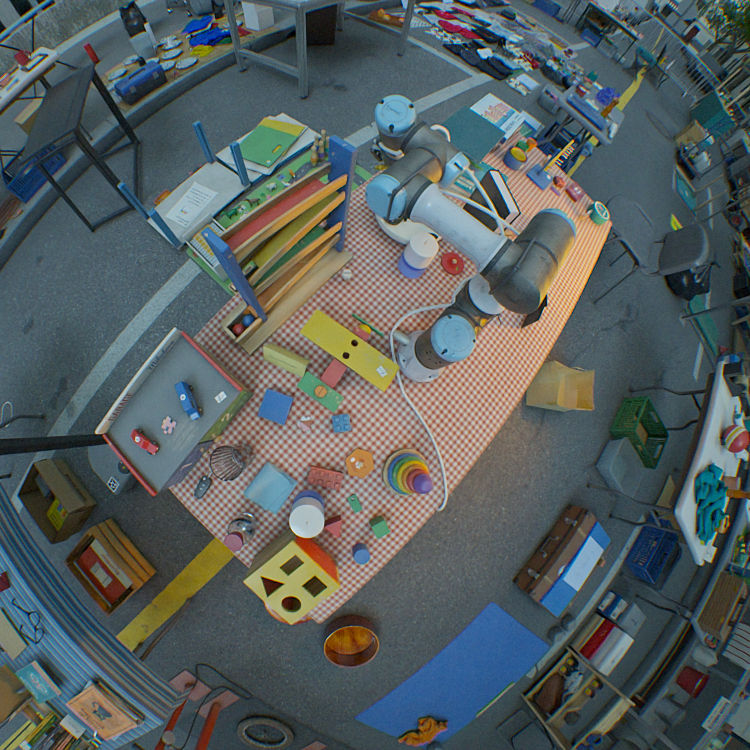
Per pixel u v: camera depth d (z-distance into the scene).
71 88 0.873
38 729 0.396
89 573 1.155
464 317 0.527
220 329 0.712
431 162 0.332
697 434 0.823
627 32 1.613
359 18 1.633
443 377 0.712
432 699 1.231
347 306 0.727
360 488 0.677
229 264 0.410
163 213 1.497
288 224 0.520
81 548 1.192
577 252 0.777
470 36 1.929
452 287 0.741
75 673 0.562
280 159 1.546
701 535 0.647
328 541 0.661
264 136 1.540
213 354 0.705
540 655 1.267
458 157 0.337
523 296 0.305
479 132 0.674
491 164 0.806
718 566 0.685
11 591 0.587
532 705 1.097
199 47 1.600
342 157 0.425
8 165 1.233
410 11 1.352
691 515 0.697
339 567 0.653
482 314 0.522
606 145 1.066
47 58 0.769
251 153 1.520
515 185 0.798
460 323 0.515
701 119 1.944
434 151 0.332
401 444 0.692
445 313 0.552
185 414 0.570
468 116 0.683
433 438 0.687
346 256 0.729
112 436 0.559
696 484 0.702
